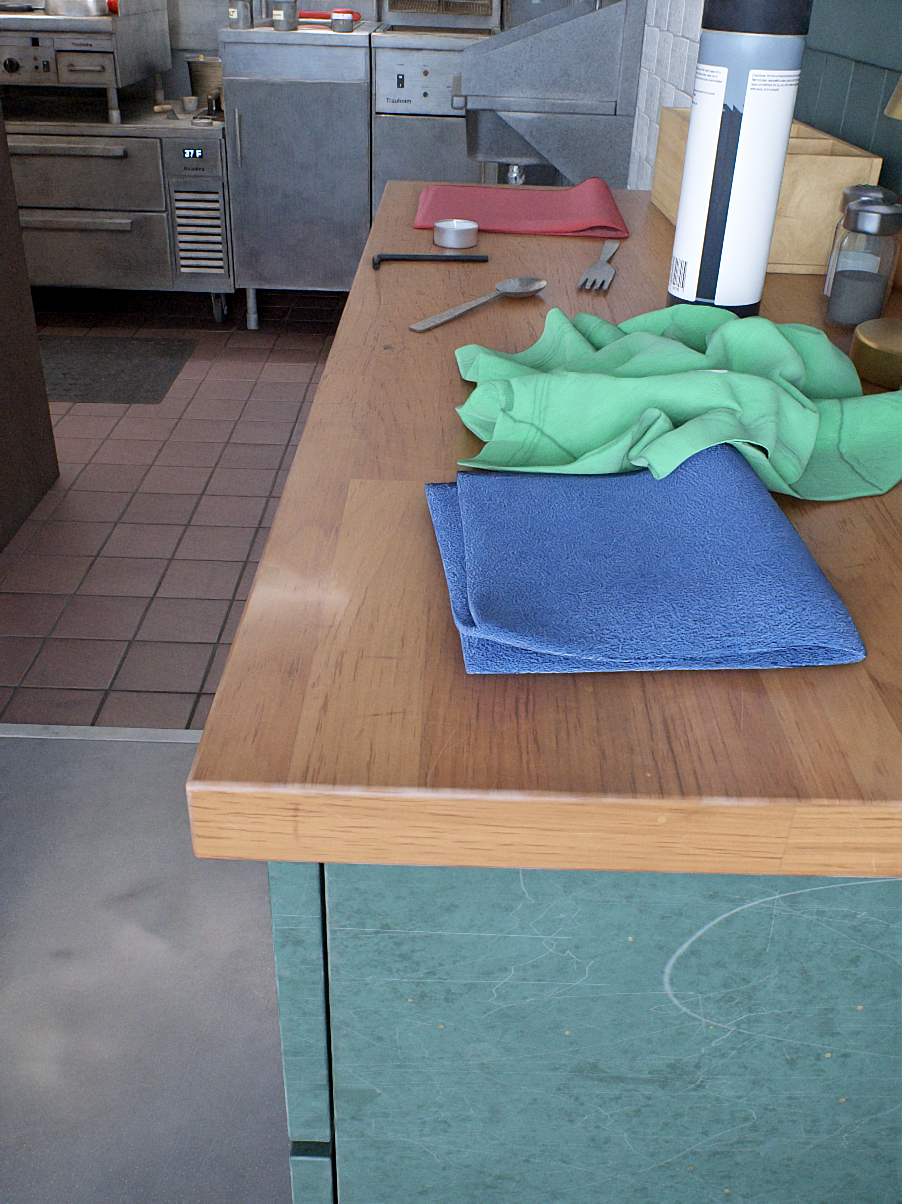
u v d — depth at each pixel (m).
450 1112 0.429
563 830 0.336
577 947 0.380
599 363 0.596
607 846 0.339
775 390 0.516
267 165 3.351
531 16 3.841
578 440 0.536
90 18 3.147
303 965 0.392
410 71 3.232
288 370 3.334
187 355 3.414
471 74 2.234
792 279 0.885
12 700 1.848
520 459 0.540
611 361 0.599
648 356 0.557
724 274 0.712
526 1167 0.448
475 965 0.385
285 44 3.196
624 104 2.261
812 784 0.338
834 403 0.566
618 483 0.497
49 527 2.394
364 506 0.495
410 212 1.058
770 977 0.387
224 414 3.004
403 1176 0.451
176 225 3.469
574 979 0.388
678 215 0.723
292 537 0.467
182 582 2.209
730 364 0.573
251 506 2.518
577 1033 0.404
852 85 1.023
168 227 3.463
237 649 0.391
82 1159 1.152
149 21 3.533
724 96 0.662
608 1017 0.399
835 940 0.378
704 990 0.391
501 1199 0.460
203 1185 1.133
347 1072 0.416
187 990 1.347
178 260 3.526
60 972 1.363
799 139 0.937
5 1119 1.188
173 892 1.486
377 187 3.384
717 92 0.664
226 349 3.487
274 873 0.369
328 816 0.333
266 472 2.683
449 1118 0.431
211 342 3.544
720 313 0.655
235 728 0.352
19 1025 1.293
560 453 0.543
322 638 0.399
